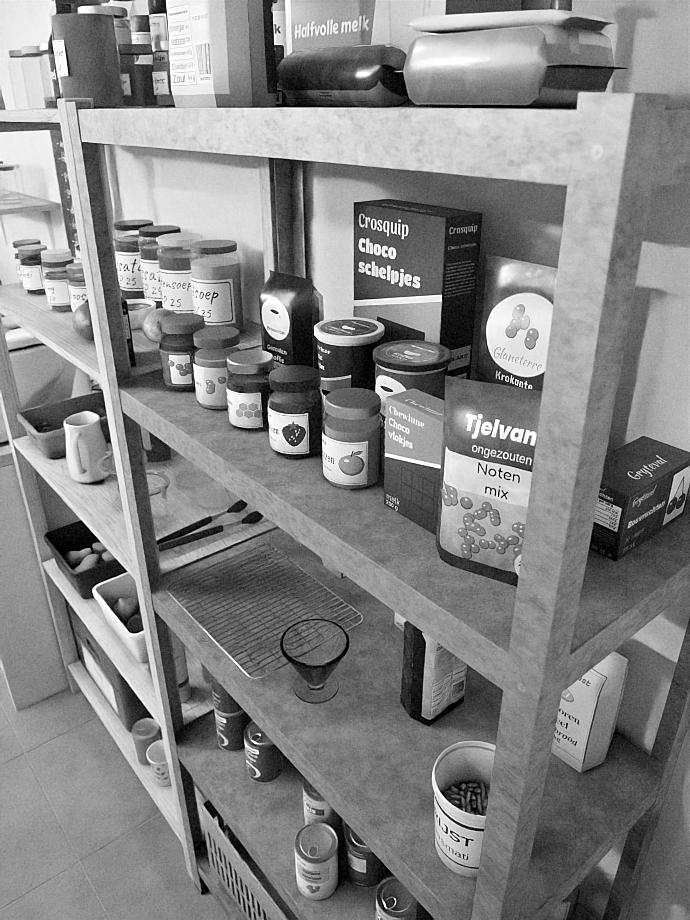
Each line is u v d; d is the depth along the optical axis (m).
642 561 0.718
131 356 1.245
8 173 2.612
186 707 1.631
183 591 1.349
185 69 0.805
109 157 1.877
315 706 1.091
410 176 1.063
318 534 0.789
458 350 0.988
